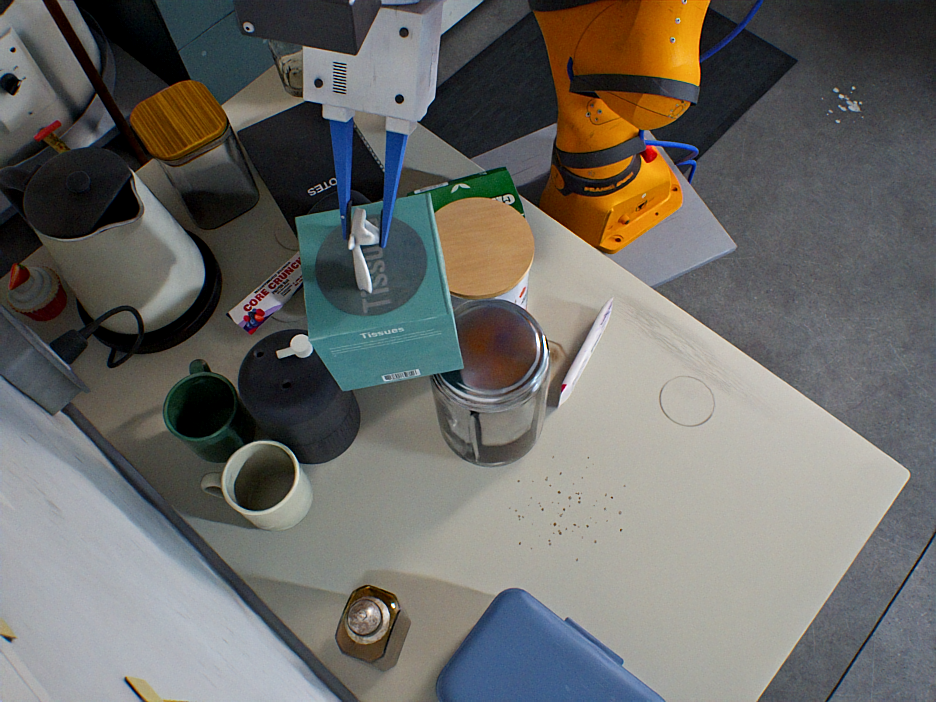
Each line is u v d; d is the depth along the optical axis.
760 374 0.995
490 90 2.165
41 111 1.523
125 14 1.788
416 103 0.549
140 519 0.735
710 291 1.894
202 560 0.879
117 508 0.671
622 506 0.928
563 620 0.811
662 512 0.924
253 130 1.161
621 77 0.904
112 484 0.780
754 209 1.991
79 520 0.490
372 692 0.849
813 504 0.925
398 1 0.520
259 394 0.829
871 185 2.015
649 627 0.871
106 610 0.365
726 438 0.961
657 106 0.905
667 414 0.975
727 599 0.882
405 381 1.001
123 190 0.976
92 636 0.313
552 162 1.157
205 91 1.002
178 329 1.018
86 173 0.868
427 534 0.919
